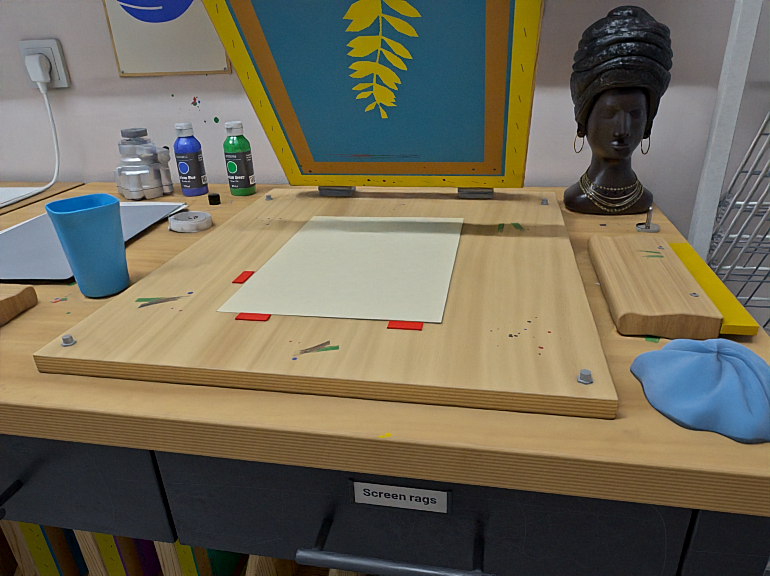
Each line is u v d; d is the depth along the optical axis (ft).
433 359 1.404
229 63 3.192
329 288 1.815
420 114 2.302
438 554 1.523
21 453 1.672
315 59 2.114
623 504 1.334
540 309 1.632
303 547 1.614
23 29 3.348
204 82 3.279
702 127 2.890
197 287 1.871
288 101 2.329
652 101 2.419
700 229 2.661
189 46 3.192
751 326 1.504
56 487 1.709
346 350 1.460
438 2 1.840
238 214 2.636
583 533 1.396
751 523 1.281
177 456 1.551
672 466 1.125
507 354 1.413
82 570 2.978
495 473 1.212
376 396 1.348
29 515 1.796
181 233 2.595
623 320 1.564
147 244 2.471
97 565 2.557
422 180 2.689
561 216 2.426
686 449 1.159
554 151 3.077
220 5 1.954
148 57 3.263
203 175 3.203
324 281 1.870
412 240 2.199
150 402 1.381
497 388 1.281
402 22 1.924
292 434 1.275
